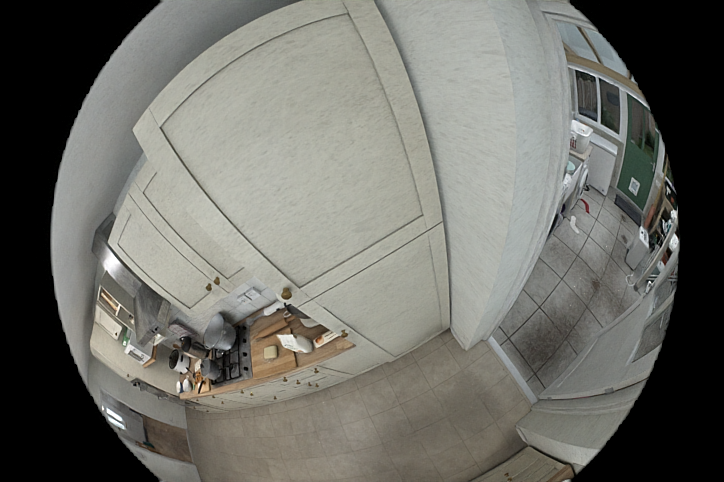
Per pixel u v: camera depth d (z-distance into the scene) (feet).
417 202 1.874
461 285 2.785
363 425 4.053
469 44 0.547
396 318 3.189
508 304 2.655
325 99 1.069
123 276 1.685
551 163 0.972
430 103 1.214
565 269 4.391
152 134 0.617
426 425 3.531
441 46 0.703
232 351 3.874
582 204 5.207
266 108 0.962
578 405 0.861
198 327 4.121
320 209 1.551
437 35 0.647
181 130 0.758
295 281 1.893
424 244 2.246
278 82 0.885
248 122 0.967
